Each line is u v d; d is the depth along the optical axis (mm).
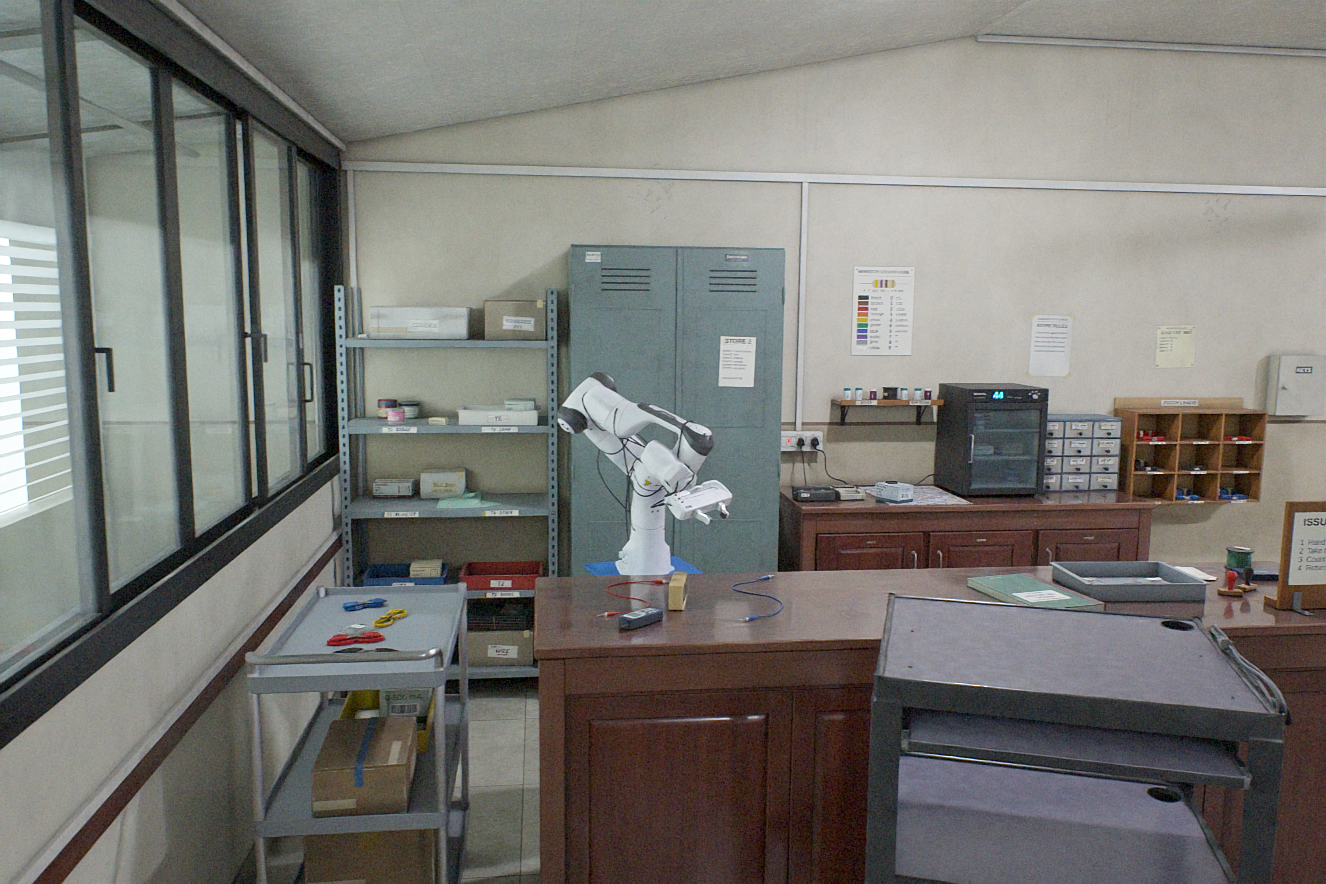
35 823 1744
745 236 4712
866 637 2486
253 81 3068
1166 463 4998
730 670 2455
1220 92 4904
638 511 3278
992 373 4948
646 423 2987
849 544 4392
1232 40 4762
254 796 2349
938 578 3045
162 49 2354
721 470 4341
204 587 2629
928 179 4767
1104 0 4177
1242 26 4531
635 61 3924
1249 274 5046
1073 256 4921
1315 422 5198
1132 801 2184
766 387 4318
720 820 2523
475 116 4393
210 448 4676
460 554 4742
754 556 4410
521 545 4772
